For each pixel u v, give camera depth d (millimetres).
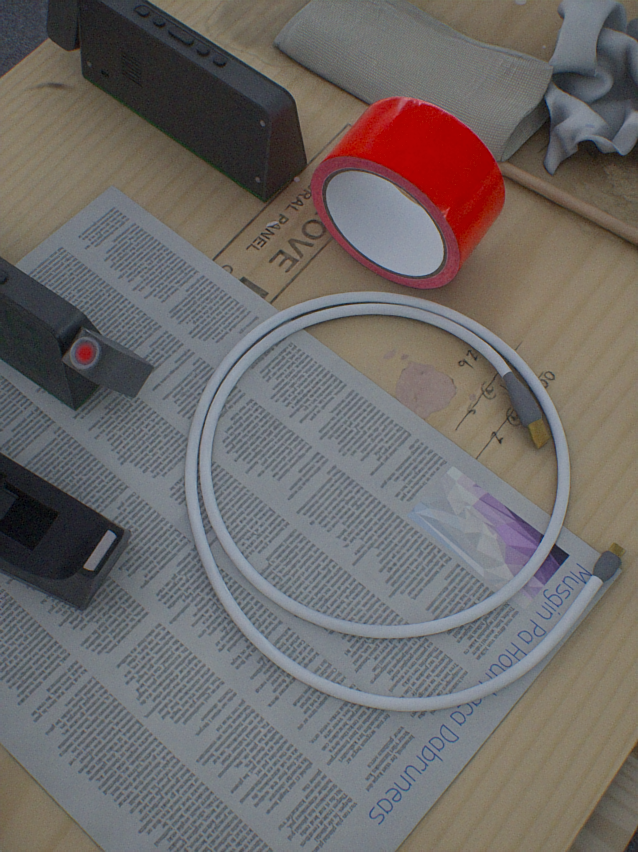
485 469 646
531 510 634
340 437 657
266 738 577
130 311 701
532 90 739
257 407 668
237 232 730
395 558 622
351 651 597
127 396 673
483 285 707
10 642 603
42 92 791
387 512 635
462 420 662
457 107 755
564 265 713
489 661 594
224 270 715
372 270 711
